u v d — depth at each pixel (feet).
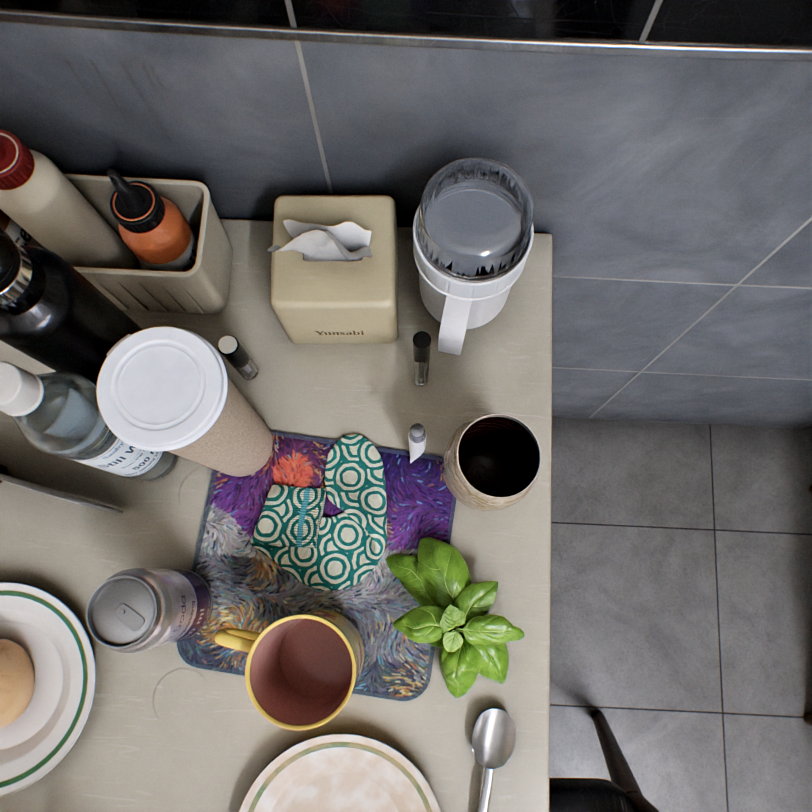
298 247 1.683
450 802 1.721
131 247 1.690
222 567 1.833
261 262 2.035
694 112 1.532
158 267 1.768
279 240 1.735
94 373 1.512
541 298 2.018
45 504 1.874
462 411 1.941
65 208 1.590
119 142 1.741
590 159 1.717
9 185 1.462
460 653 1.700
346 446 1.899
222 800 1.717
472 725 1.761
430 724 1.761
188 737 1.748
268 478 1.886
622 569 4.248
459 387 1.956
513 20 1.303
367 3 1.280
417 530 1.859
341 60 1.424
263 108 1.584
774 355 3.088
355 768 1.709
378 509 1.844
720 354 3.108
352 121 1.614
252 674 1.483
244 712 1.763
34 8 1.339
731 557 4.270
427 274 1.653
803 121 1.549
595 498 4.342
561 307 2.661
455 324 1.677
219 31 1.354
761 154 1.669
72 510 1.871
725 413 4.157
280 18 1.324
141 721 1.756
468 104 1.537
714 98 1.486
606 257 2.232
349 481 1.867
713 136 1.610
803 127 1.569
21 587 1.769
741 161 1.699
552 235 2.106
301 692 1.725
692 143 1.638
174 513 1.872
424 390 1.954
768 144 1.631
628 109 1.530
